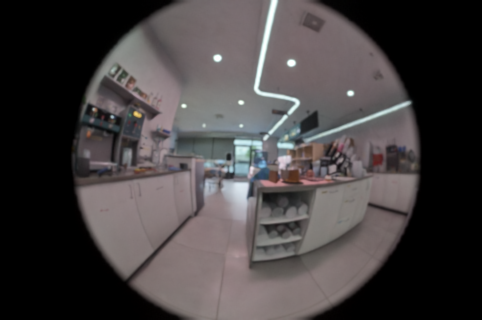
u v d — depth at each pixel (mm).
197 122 4380
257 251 687
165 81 1039
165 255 452
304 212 684
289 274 419
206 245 840
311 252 639
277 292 233
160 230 602
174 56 821
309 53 752
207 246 826
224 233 1150
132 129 500
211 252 740
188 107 2897
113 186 218
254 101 2719
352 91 1063
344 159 937
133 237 240
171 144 5461
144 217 455
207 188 3472
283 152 6288
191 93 2154
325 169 995
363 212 661
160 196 743
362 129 1794
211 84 1913
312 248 609
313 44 541
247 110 3319
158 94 1010
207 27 439
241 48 957
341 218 636
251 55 1114
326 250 571
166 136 1430
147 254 274
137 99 557
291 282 313
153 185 662
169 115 1471
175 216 942
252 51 1020
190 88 1932
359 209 656
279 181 787
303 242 610
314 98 1945
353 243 417
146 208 512
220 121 4379
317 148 1628
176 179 1079
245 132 6060
